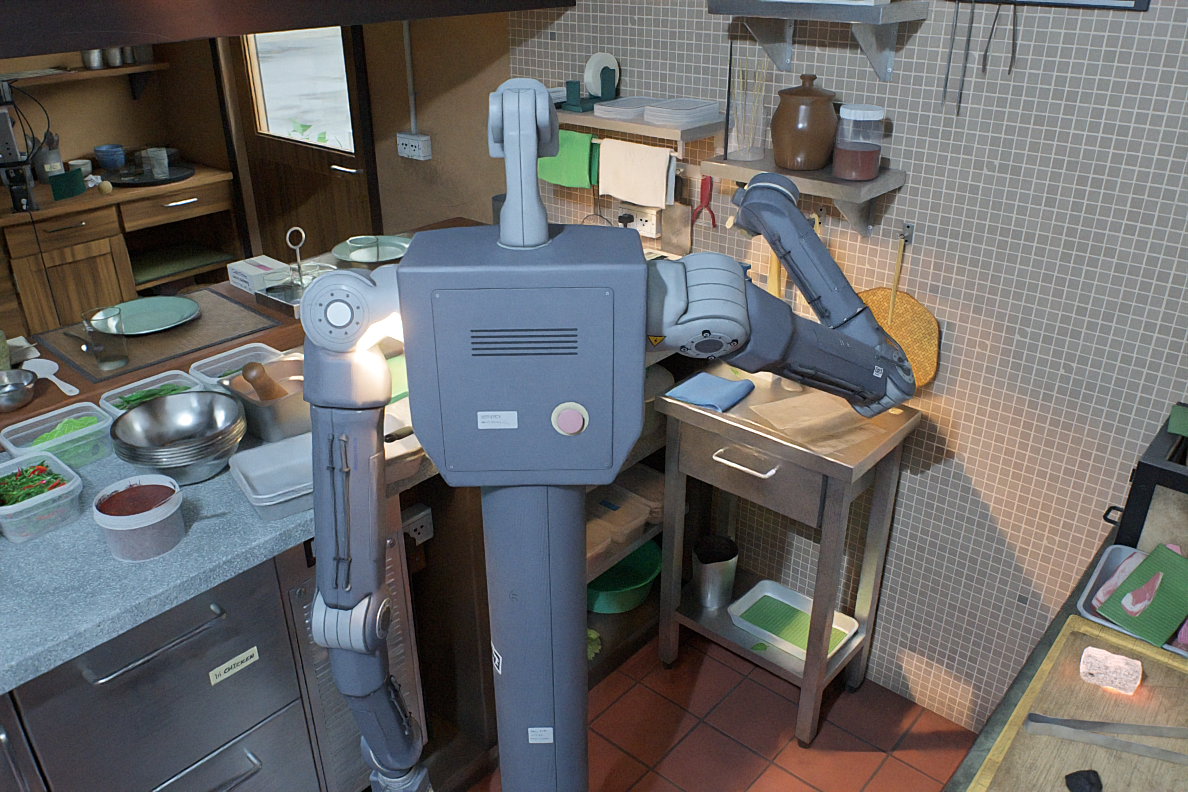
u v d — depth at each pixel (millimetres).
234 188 3732
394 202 3066
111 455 1661
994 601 2075
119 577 1341
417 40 2724
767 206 1514
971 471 2007
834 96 1826
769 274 2128
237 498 1531
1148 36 1519
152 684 1410
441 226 2761
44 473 1492
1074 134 1647
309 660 1662
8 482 1471
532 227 1152
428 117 2808
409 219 3042
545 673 1387
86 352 1934
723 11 1810
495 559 1321
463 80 2652
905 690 2328
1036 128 1686
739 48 2036
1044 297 1780
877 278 2003
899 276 1967
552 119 1157
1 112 2988
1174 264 1609
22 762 1284
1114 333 1715
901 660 2307
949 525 2088
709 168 1957
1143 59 1536
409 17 1940
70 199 3330
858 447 1871
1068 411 1822
